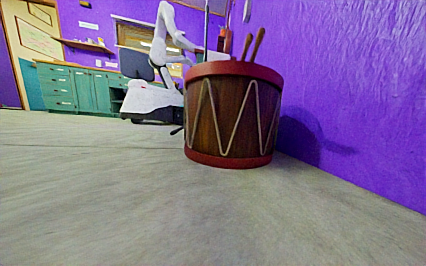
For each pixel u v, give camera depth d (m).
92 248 0.073
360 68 0.188
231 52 1.429
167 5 0.945
